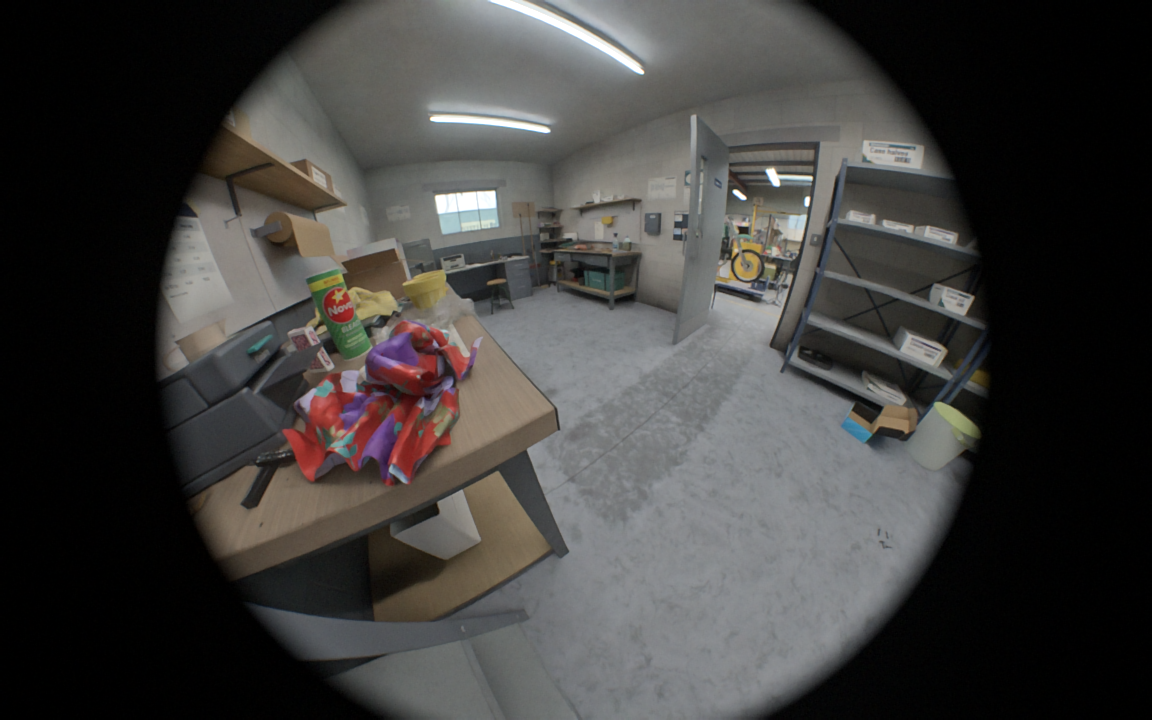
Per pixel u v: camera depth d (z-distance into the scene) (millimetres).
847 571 315
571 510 817
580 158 2979
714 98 1222
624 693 236
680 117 1605
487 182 3075
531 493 302
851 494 550
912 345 619
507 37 682
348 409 152
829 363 1273
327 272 243
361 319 396
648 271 2903
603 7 501
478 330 387
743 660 239
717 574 504
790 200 5980
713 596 442
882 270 824
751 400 1276
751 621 332
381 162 1902
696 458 978
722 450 989
